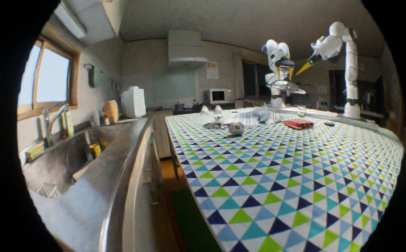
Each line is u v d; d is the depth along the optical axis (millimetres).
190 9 1246
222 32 2067
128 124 697
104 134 624
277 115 785
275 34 1913
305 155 258
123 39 1589
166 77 2235
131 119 889
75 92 501
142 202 275
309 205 112
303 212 105
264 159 278
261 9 1177
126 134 404
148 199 361
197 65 2130
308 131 449
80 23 216
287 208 123
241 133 480
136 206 215
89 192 89
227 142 420
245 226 112
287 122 578
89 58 631
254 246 80
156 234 256
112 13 381
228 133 527
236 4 1142
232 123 482
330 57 396
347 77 451
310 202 117
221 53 2640
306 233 71
